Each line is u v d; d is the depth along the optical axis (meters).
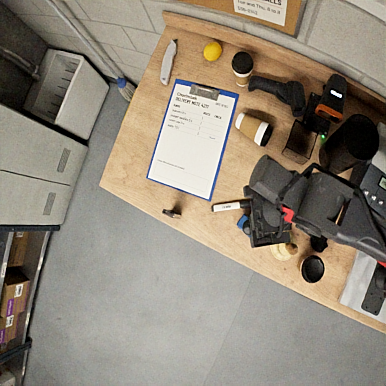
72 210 1.861
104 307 1.747
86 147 1.840
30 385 1.854
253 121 0.685
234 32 0.714
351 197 0.302
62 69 1.669
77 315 1.789
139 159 0.804
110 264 1.761
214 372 1.557
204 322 1.600
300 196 0.372
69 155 1.659
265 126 0.672
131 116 0.823
